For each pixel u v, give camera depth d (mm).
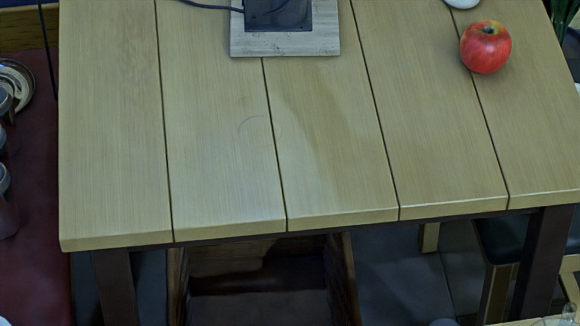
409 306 2352
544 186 1618
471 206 1611
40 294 1823
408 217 1611
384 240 2457
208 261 2407
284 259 2415
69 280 1855
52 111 2071
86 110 1707
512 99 1723
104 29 1817
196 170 1635
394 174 1631
